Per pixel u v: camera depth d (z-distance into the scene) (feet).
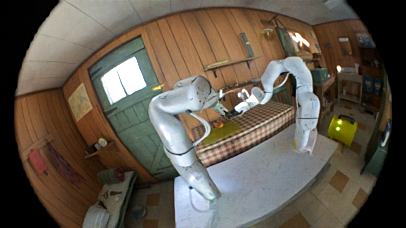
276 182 1.248
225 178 1.790
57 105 1.646
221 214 1.065
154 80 3.090
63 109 2.018
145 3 1.338
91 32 1.161
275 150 1.930
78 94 2.387
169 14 2.310
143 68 2.893
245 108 2.484
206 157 2.397
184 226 0.932
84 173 2.102
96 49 2.060
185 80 1.252
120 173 2.978
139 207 2.735
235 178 1.707
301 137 1.428
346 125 1.487
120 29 1.942
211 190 1.242
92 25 0.951
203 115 3.682
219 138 2.574
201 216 1.102
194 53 3.004
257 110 3.277
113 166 3.630
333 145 1.046
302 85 1.119
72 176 1.273
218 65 2.778
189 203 1.414
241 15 2.699
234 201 1.240
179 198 1.565
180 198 1.562
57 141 1.343
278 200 0.923
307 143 1.467
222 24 2.778
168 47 2.789
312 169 1.027
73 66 1.734
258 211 0.904
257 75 3.598
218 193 1.378
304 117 1.114
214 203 1.240
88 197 1.488
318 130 3.369
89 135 2.979
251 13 2.687
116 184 2.720
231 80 3.488
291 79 3.354
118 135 3.294
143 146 3.678
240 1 2.075
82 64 2.059
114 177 2.544
